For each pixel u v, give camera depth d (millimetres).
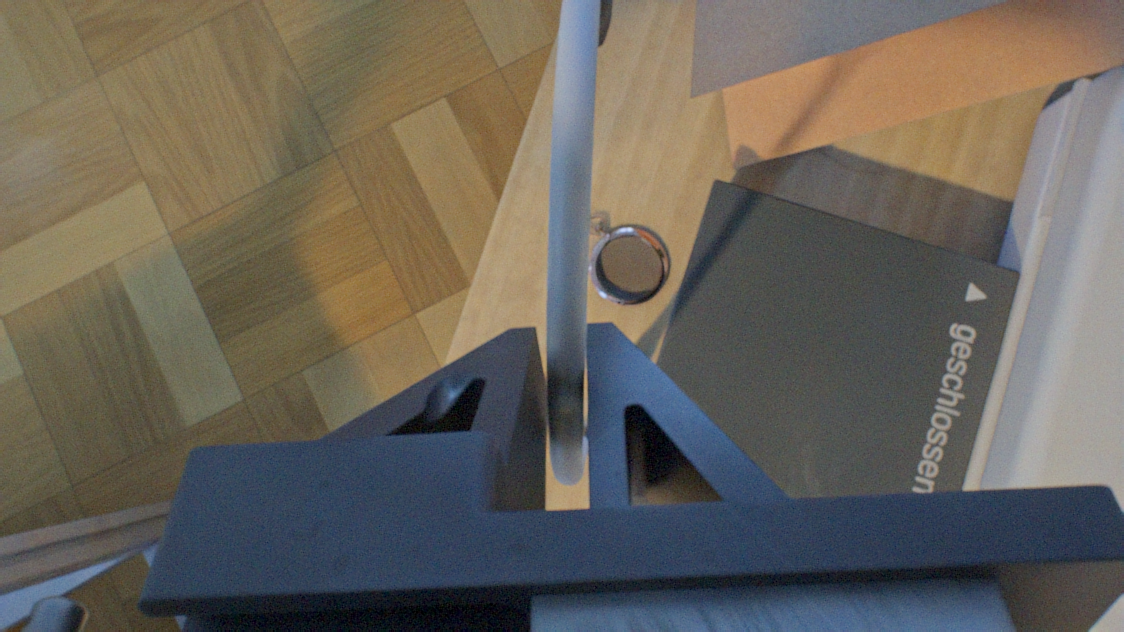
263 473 84
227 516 81
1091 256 296
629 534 76
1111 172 300
